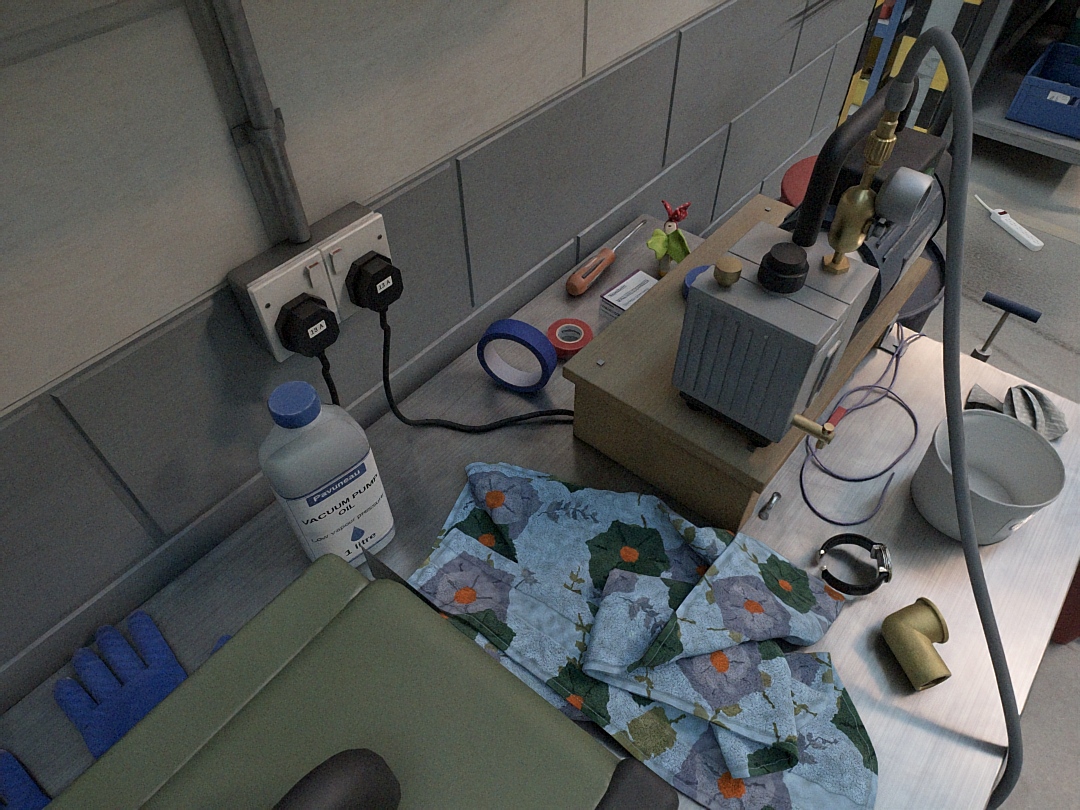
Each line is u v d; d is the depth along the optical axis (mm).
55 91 445
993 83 2839
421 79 671
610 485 789
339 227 643
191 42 494
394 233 743
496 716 369
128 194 512
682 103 1090
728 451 669
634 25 894
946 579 706
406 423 830
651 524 739
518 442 832
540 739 361
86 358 548
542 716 371
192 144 531
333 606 418
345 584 427
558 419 855
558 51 805
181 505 697
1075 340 2147
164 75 491
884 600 692
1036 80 2501
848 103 1740
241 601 704
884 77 2855
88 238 505
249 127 546
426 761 355
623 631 626
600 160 988
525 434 840
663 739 598
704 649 605
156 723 375
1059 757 1371
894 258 660
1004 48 3190
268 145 552
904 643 633
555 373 906
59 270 500
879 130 509
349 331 763
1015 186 2719
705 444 675
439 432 844
